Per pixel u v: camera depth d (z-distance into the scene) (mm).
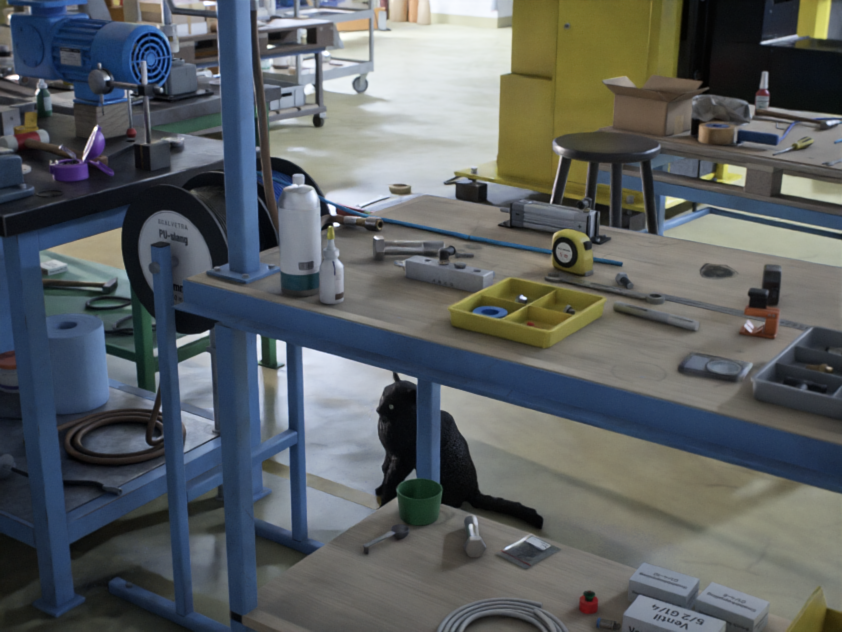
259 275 2049
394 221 2369
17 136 2842
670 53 5293
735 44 5237
